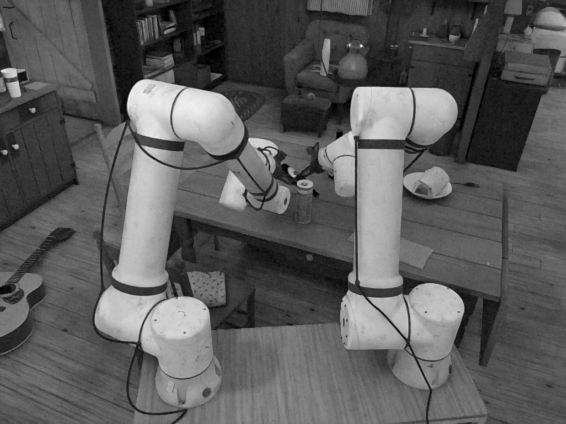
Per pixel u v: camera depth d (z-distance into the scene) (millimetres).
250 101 5199
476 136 4007
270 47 5378
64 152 3435
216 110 1148
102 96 4427
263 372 1466
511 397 2178
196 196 2159
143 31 4170
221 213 2050
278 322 2531
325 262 1956
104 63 4216
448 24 4474
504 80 3757
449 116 1255
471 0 4235
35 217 3271
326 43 4423
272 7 5129
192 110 1152
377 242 1294
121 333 1314
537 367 2324
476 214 2100
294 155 2527
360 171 1303
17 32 4433
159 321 1254
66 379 2192
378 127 1251
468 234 1975
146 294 1299
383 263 1302
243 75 5693
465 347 2420
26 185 3181
